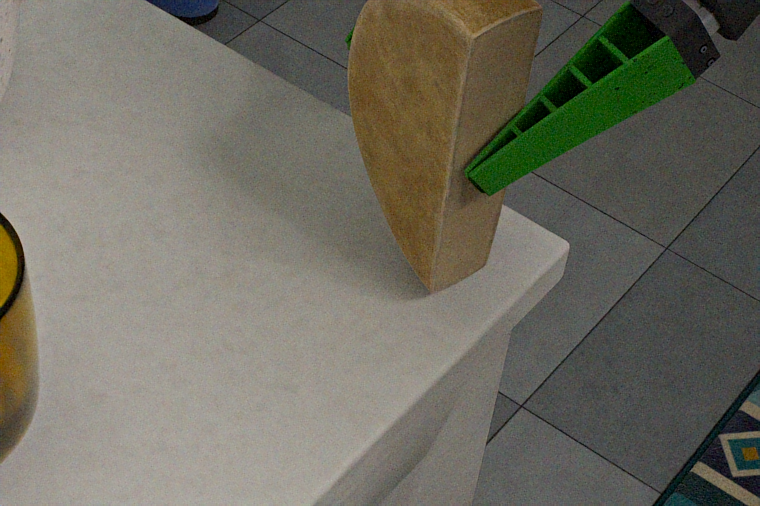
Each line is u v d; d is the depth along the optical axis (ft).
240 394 1.886
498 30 1.621
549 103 1.736
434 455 2.220
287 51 6.587
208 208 2.097
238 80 2.282
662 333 5.662
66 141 2.165
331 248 2.065
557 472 5.197
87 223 2.060
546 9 6.938
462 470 2.378
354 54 1.878
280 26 6.699
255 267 2.030
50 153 2.146
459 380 2.005
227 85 2.273
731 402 5.464
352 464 1.835
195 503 1.772
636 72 1.712
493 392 2.303
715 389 5.499
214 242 2.055
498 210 1.902
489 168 1.761
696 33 1.702
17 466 1.786
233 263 2.032
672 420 5.387
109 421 1.842
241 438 1.841
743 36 6.931
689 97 6.601
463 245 1.916
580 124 1.757
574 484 5.168
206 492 1.784
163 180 2.127
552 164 6.237
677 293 5.806
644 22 1.744
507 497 5.111
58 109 2.209
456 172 1.780
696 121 6.496
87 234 2.046
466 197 1.833
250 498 1.783
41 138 2.165
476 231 1.909
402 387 1.913
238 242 2.059
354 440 1.852
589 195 6.131
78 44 2.310
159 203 2.096
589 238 5.968
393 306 2.003
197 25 6.660
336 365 1.929
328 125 2.230
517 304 2.045
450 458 2.293
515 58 1.677
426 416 2.101
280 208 2.108
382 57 1.806
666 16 1.690
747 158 6.367
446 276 1.950
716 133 6.454
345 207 2.119
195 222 2.077
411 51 1.732
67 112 2.206
